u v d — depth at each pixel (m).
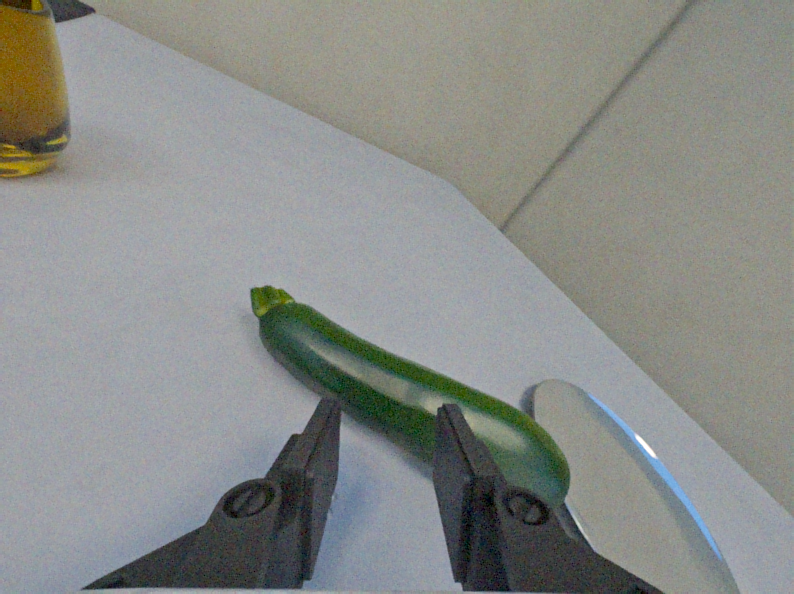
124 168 0.208
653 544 0.204
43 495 0.088
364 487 0.136
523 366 0.296
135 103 0.280
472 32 0.692
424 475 0.156
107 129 0.230
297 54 0.589
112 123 0.239
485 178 1.067
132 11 0.466
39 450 0.094
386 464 0.149
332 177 0.406
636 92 0.972
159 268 0.164
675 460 0.317
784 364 0.710
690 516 0.237
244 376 0.145
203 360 0.140
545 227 1.189
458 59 0.724
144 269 0.159
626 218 0.976
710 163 0.827
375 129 0.767
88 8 0.382
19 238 0.138
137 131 0.249
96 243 0.156
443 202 0.642
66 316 0.125
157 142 0.252
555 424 0.245
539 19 0.734
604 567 0.052
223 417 0.127
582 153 1.093
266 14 0.530
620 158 0.998
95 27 0.362
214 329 0.155
